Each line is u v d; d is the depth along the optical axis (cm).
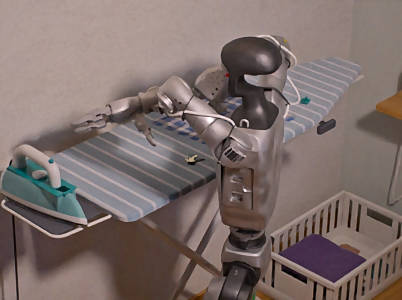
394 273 376.7
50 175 254.8
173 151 284.9
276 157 251.6
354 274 351.8
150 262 338.7
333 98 314.6
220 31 324.1
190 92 239.0
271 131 245.6
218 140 236.9
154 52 305.4
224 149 237.1
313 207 401.4
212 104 261.8
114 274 327.4
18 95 272.8
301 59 361.2
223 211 255.6
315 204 401.7
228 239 267.9
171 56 311.5
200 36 317.9
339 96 317.6
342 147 401.6
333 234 402.9
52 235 251.3
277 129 249.8
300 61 361.2
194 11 312.0
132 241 328.3
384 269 369.5
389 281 375.9
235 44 240.5
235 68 239.6
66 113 287.9
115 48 293.0
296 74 329.3
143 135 292.9
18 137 277.9
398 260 375.3
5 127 273.3
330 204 392.8
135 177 272.6
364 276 382.7
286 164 377.2
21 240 292.1
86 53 285.5
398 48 366.2
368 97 383.7
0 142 273.8
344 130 397.8
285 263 357.7
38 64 274.1
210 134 237.1
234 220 257.3
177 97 237.9
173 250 345.6
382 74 375.3
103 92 295.7
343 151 402.0
